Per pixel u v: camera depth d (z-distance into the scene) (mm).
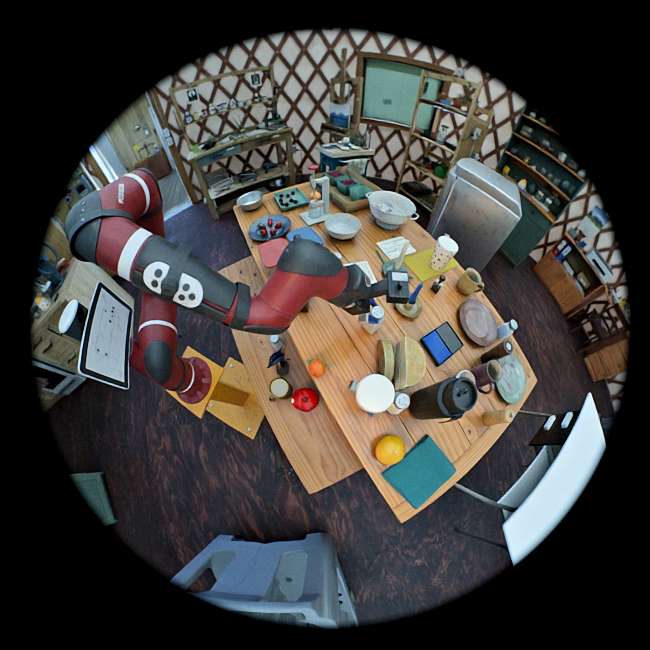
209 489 953
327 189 769
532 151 952
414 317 676
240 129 1525
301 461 730
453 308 697
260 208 941
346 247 807
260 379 874
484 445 482
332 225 832
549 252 1531
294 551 592
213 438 1121
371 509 952
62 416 896
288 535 852
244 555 523
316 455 743
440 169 1644
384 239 838
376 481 460
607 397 1052
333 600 274
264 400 835
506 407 531
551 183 933
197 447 1079
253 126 1567
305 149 2159
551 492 329
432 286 714
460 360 611
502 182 1000
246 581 339
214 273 300
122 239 176
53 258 582
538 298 1707
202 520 826
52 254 559
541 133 724
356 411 548
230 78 966
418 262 783
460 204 1207
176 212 2264
